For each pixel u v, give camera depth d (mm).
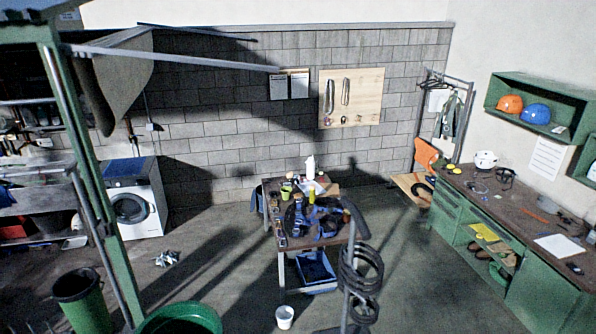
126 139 3861
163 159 4069
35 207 3363
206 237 3887
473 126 3938
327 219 2960
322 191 3417
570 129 2741
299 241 2727
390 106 4407
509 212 2848
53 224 3612
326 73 3997
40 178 3748
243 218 4220
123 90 2205
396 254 3610
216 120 3989
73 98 1755
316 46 3843
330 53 3915
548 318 2418
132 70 2487
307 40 3791
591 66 2567
